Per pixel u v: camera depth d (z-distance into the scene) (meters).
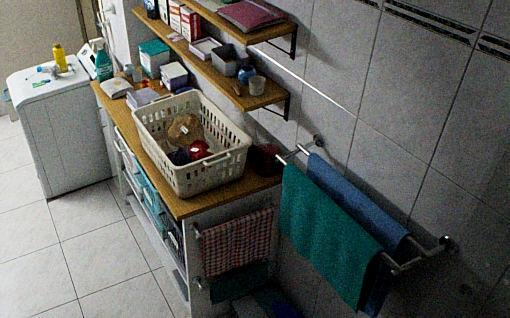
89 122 3.005
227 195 1.831
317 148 1.597
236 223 1.821
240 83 1.745
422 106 1.122
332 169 1.430
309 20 1.419
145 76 2.669
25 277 2.786
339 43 1.326
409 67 1.122
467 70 0.982
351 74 1.320
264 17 1.493
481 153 1.013
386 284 1.376
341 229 1.315
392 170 1.288
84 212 3.122
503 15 0.878
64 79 2.855
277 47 1.518
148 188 2.336
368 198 1.317
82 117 2.964
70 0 3.770
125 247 2.824
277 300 2.185
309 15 1.412
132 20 2.620
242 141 1.823
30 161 3.675
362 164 1.400
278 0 1.537
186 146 1.957
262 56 1.745
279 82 1.691
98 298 2.578
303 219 1.481
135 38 2.692
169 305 2.464
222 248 1.881
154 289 2.557
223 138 1.974
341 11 1.278
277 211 1.975
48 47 3.917
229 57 1.892
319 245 1.443
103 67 2.622
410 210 1.272
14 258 2.919
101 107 2.718
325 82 1.442
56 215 3.148
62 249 2.904
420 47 1.074
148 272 2.652
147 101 2.335
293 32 1.509
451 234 1.164
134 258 2.747
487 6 0.900
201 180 1.804
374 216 1.284
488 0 0.895
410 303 1.396
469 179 1.063
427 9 1.026
